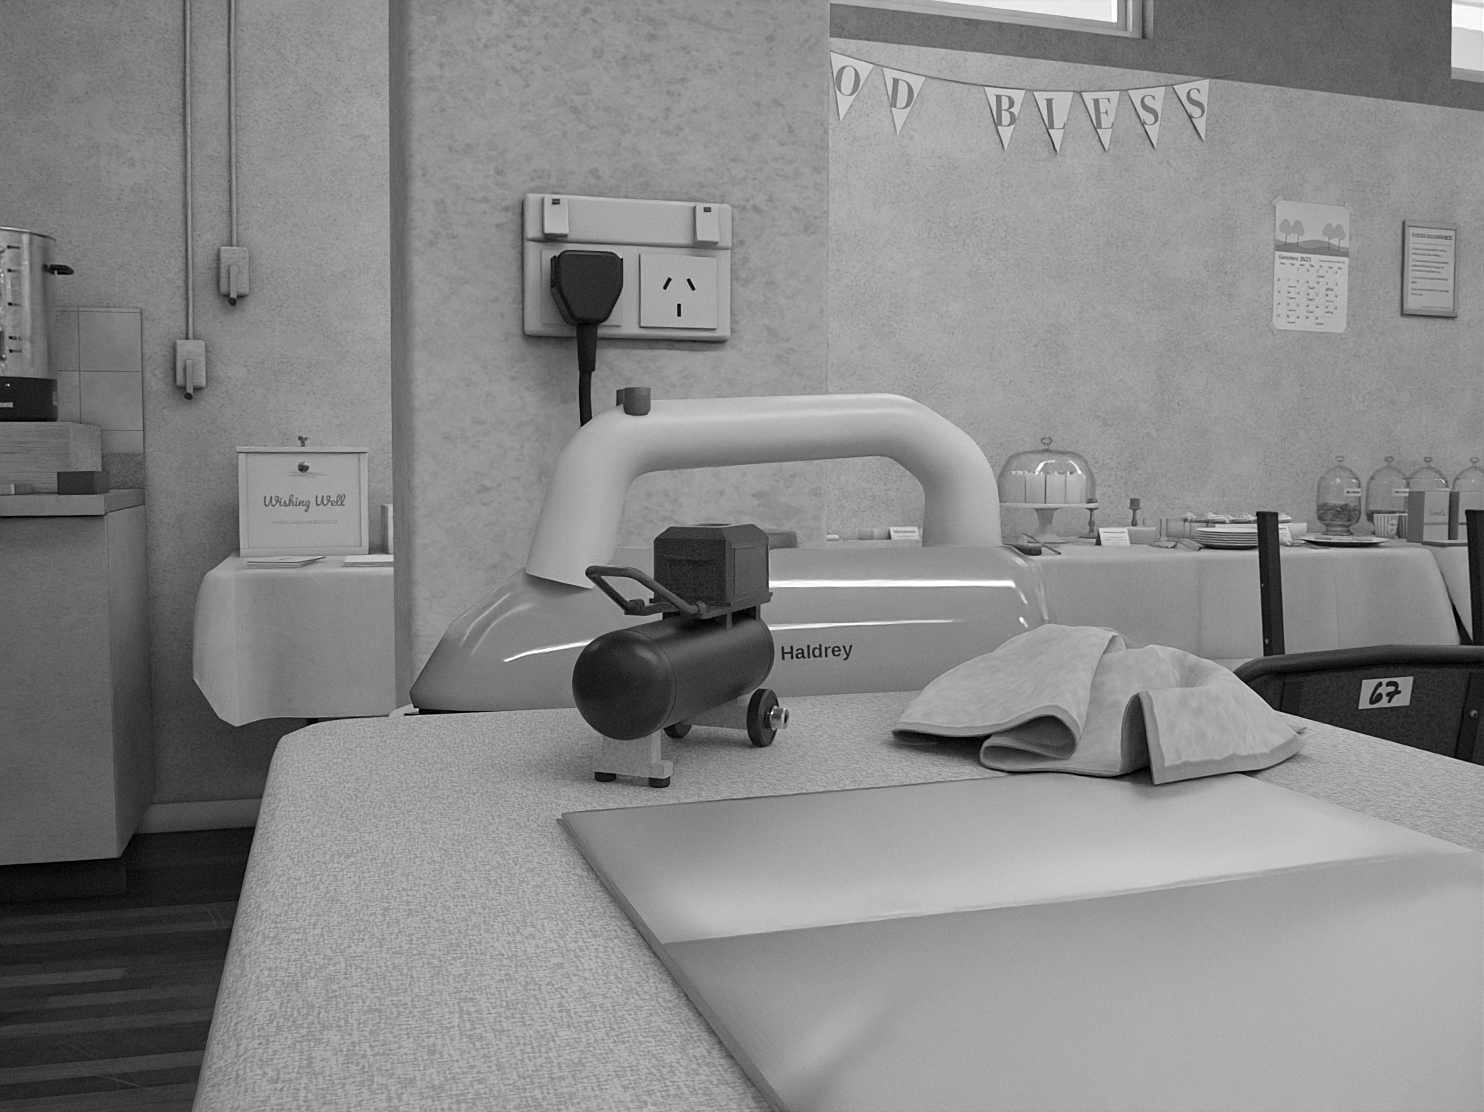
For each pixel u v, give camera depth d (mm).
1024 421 4106
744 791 388
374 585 2856
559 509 569
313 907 285
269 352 3471
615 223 726
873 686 573
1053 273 4100
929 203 3968
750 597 440
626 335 735
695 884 291
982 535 620
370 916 279
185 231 3392
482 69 709
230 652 2741
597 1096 200
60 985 2435
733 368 760
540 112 719
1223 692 406
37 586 2806
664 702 382
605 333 731
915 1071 201
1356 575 3523
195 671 2717
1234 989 232
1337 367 4425
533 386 728
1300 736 464
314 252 3486
